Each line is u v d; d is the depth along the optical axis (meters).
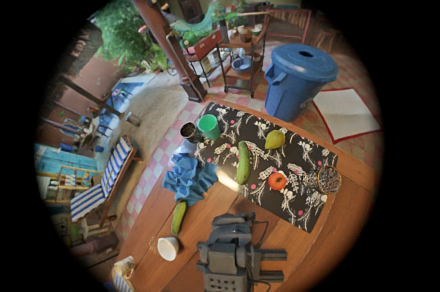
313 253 0.175
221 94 1.526
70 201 0.907
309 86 0.507
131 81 4.313
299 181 0.281
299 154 0.310
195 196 0.333
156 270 0.298
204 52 1.135
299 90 0.581
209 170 0.383
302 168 0.291
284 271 0.185
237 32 0.863
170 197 0.414
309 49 0.465
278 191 0.297
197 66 2.429
